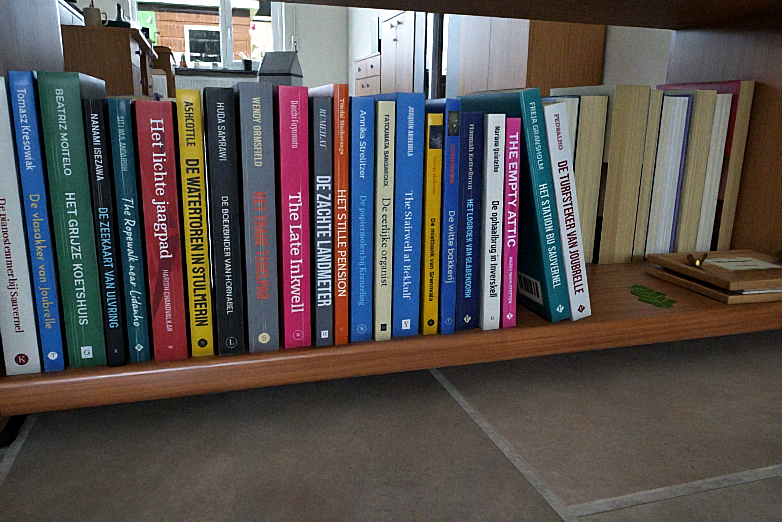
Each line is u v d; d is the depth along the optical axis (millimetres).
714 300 598
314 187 433
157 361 428
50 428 444
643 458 418
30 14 525
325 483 384
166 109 393
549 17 768
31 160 377
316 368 457
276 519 349
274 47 7778
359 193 446
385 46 4968
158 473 391
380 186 447
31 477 384
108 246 400
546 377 546
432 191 463
